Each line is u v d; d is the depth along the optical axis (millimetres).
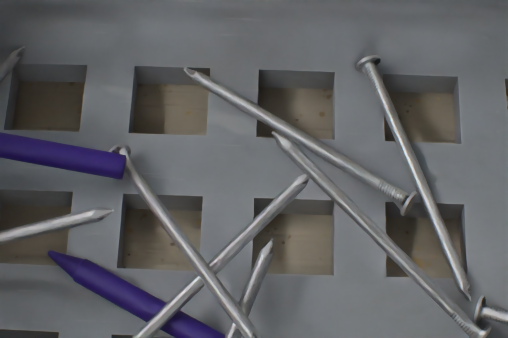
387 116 397
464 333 369
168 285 376
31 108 417
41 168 393
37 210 400
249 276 377
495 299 374
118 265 383
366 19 420
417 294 375
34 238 395
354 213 363
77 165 378
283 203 364
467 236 384
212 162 395
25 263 391
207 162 395
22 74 418
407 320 371
